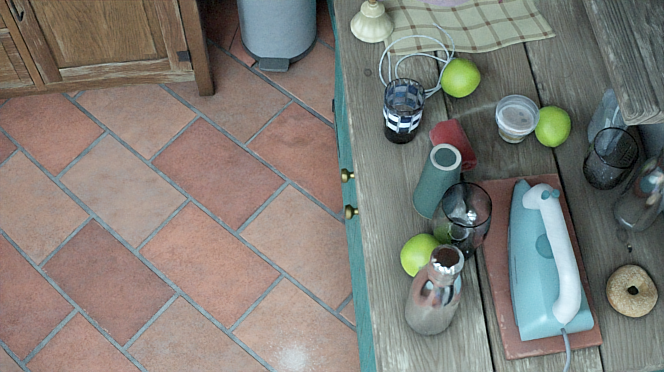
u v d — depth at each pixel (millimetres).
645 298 1199
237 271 2175
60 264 2177
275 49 2446
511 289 1214
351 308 2125
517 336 1184
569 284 1079
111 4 2040
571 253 1095
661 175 1141
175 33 2175
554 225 1119
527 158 1354
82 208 2266
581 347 1179
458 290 1074
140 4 2055
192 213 2260
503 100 1333
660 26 782
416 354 1185
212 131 2394
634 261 1260
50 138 2381
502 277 1232
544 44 1478
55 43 2160
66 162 2339
